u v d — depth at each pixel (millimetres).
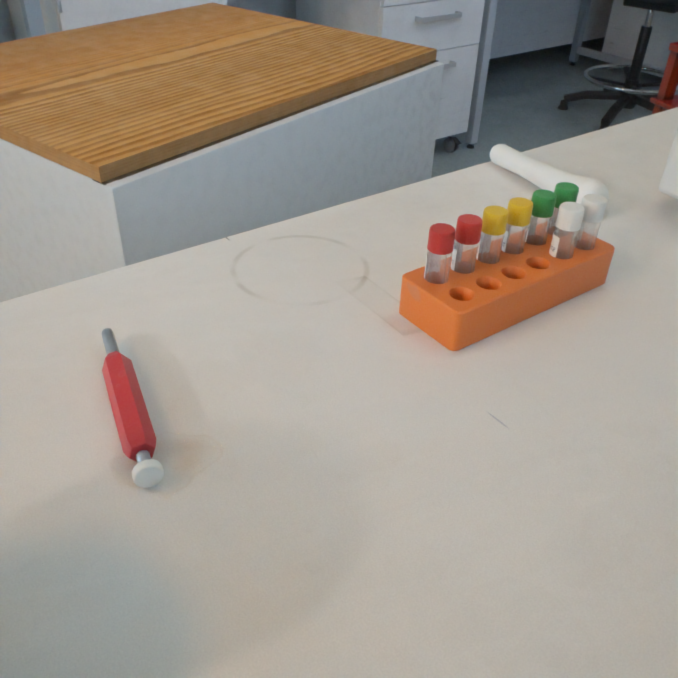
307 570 247
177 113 989
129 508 268
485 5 2727
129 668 217
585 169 552
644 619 234
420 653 223
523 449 298
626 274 420
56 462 286
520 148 3068
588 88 3826
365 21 2518
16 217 1028
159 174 880
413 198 501
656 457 296
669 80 2348
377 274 414
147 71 1153
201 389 325
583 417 315
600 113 3482
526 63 4220
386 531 262
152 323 368
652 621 234
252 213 1050
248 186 1020
